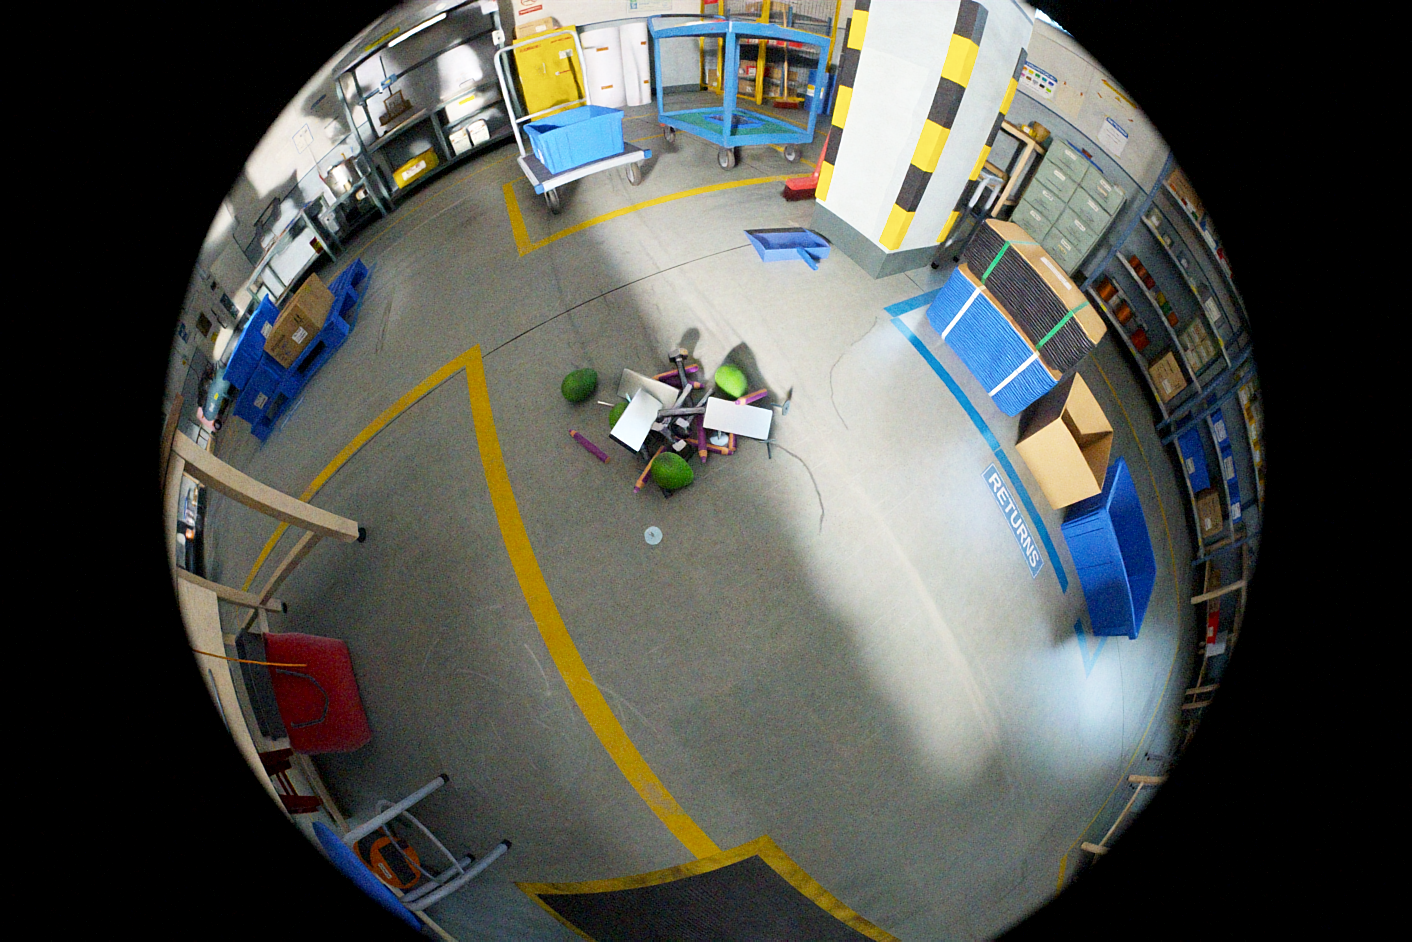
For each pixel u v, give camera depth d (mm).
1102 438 609
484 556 620
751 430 708
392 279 1046
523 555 626
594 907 261
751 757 491
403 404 761
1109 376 940
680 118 1252
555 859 339
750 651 574
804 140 1155
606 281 917
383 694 451
